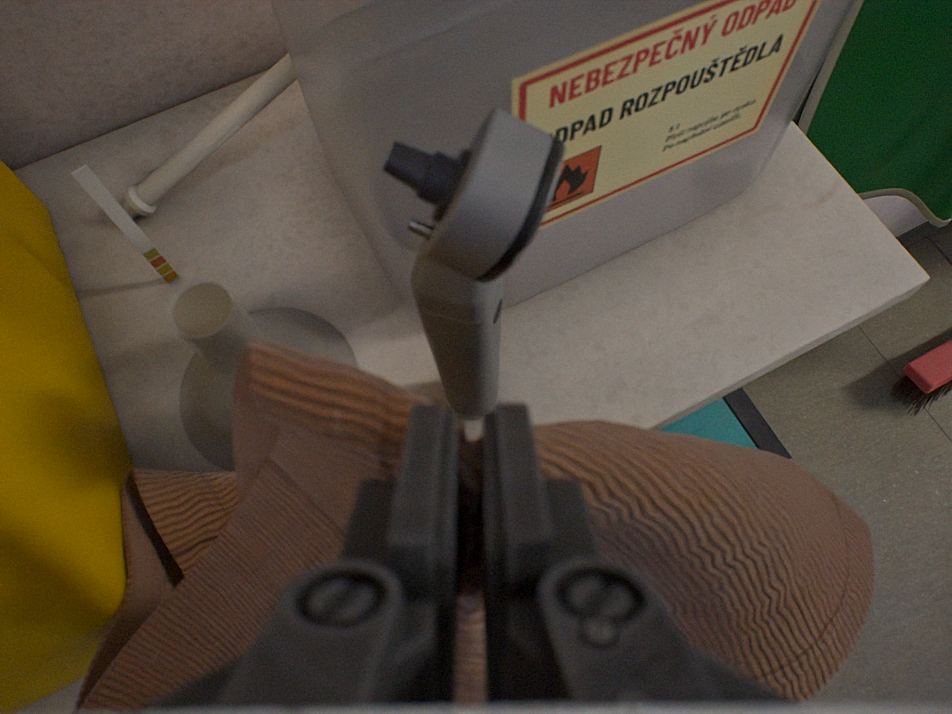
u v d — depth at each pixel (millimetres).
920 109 695
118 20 319
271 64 377
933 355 1238
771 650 215
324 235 335
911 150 752
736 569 188
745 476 182
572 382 303
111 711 210
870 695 1132
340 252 331
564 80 196
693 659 64
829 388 1332
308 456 140
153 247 304
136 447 297
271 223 338
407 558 77
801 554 203
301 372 118
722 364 305
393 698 72
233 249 333
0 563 174
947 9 597
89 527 227
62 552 204
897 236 1384
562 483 104
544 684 72
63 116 345
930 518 1236
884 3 596
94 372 296
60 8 303
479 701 149
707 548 177
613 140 234
